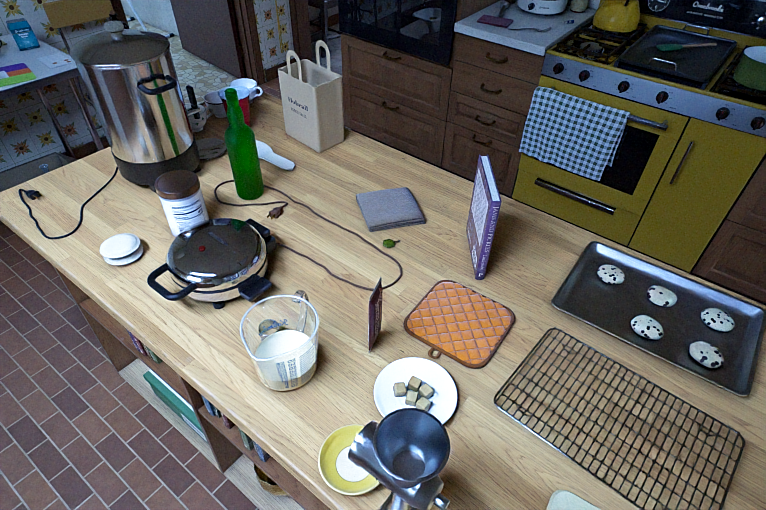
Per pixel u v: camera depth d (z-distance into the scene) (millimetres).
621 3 2219
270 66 3945
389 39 2673
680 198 2183
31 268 2427
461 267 1180
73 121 2974
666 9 2312
